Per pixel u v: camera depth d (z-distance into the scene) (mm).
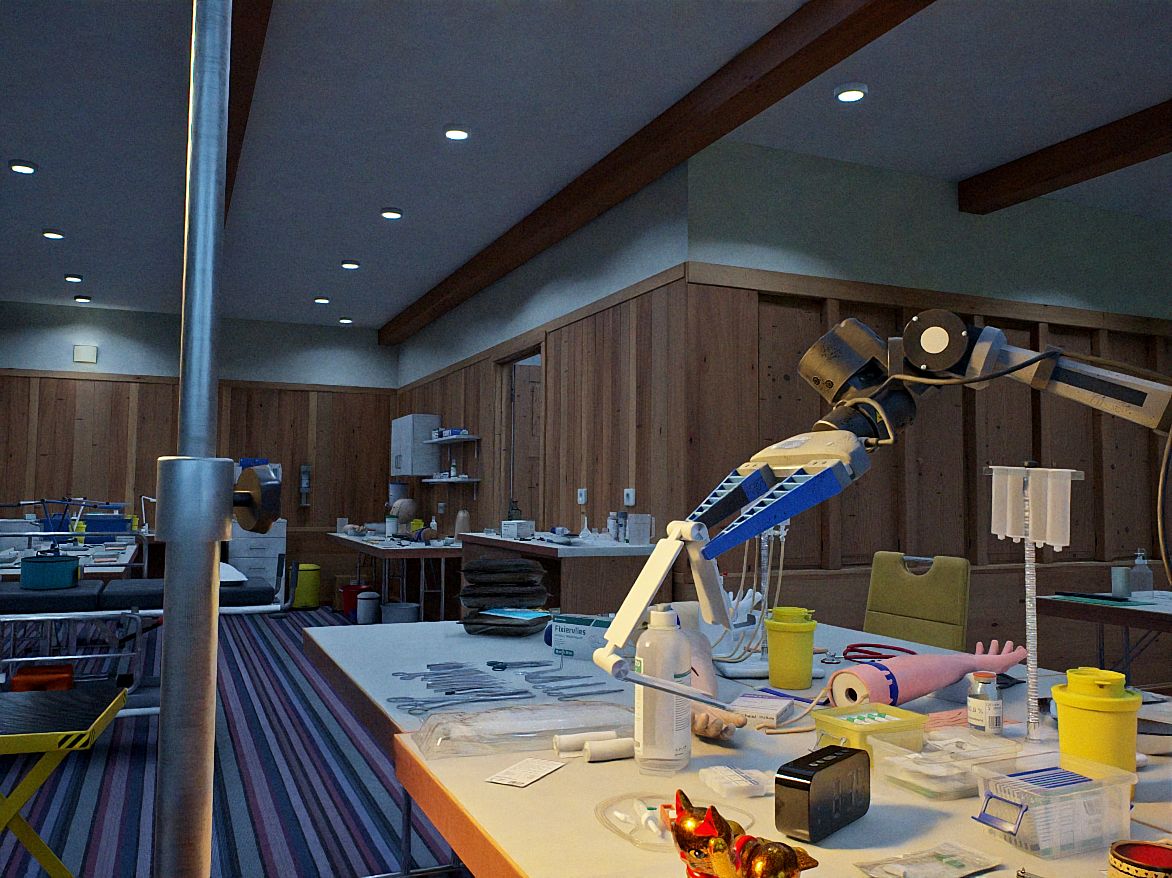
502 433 6856
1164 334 5618
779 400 4567
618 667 747
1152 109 4027
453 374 7907
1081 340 5420
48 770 1973
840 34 3107
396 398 9828
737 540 769
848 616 4597
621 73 3775
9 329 8467
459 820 1199
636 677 769
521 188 5214
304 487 9346
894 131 4346
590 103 4068
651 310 4658
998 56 3595
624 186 4667
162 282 7662
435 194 5333
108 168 4948
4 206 5631
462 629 2747
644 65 3702
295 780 3732
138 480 8820
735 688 1946
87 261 6977
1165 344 5709
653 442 4589
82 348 8619
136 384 8856
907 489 4785
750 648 2394
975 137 4407
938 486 4936
